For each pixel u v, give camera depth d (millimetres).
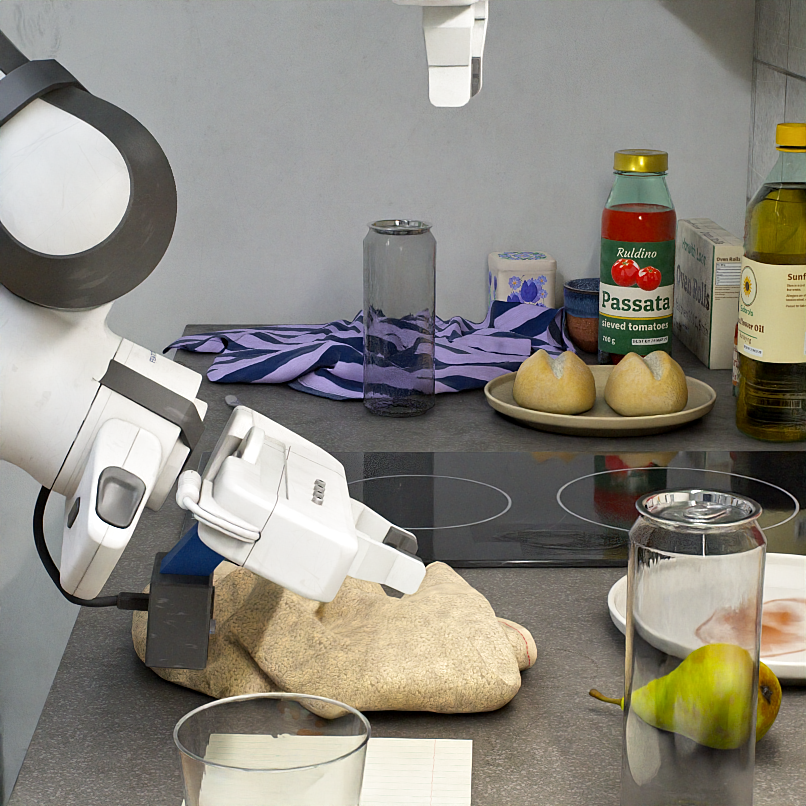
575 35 2168
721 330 2016
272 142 2186
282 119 2181
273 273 2221
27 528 2282
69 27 2151
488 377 1939
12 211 939
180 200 2199
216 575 1274
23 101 943
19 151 941
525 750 1116
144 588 1375
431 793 1059
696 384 1881
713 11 2166
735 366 1898
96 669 1230
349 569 1046
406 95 2178
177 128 2180
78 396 1024
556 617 1323
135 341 2234
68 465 1031
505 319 2143
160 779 1076
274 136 2185
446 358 1995
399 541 1110
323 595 991
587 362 2056
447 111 2184
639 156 1959
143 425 1028
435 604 1220
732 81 2185
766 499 1566
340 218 2208
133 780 1075
